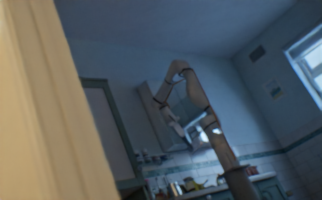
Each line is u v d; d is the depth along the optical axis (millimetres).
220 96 3950
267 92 4199
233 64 4562
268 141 3957
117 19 3132
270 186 2737
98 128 2270
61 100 812
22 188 832
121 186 2105
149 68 3513
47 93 817
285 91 4037
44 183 725
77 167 750
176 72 2267
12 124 886
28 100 803
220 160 1978
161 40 3667
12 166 878
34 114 778
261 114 4231
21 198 834
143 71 3432
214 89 3964
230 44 4275
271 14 4013
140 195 2230
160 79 3511
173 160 2958
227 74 4325
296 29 3984
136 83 3271
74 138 772
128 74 3281
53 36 935
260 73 4291
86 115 844
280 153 3955
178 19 3458
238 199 1868
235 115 3899
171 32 3607
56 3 2715
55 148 746
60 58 903
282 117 4070
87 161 757
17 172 855
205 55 4288
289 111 4012
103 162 794
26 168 819
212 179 3092
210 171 3136
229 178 1913
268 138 4010
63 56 913
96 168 775
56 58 878
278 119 4105
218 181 2444
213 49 4231
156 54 3720
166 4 3197
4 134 922
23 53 852
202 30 3784
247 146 3675
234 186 1889
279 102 4102
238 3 3591
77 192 717
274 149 3932
